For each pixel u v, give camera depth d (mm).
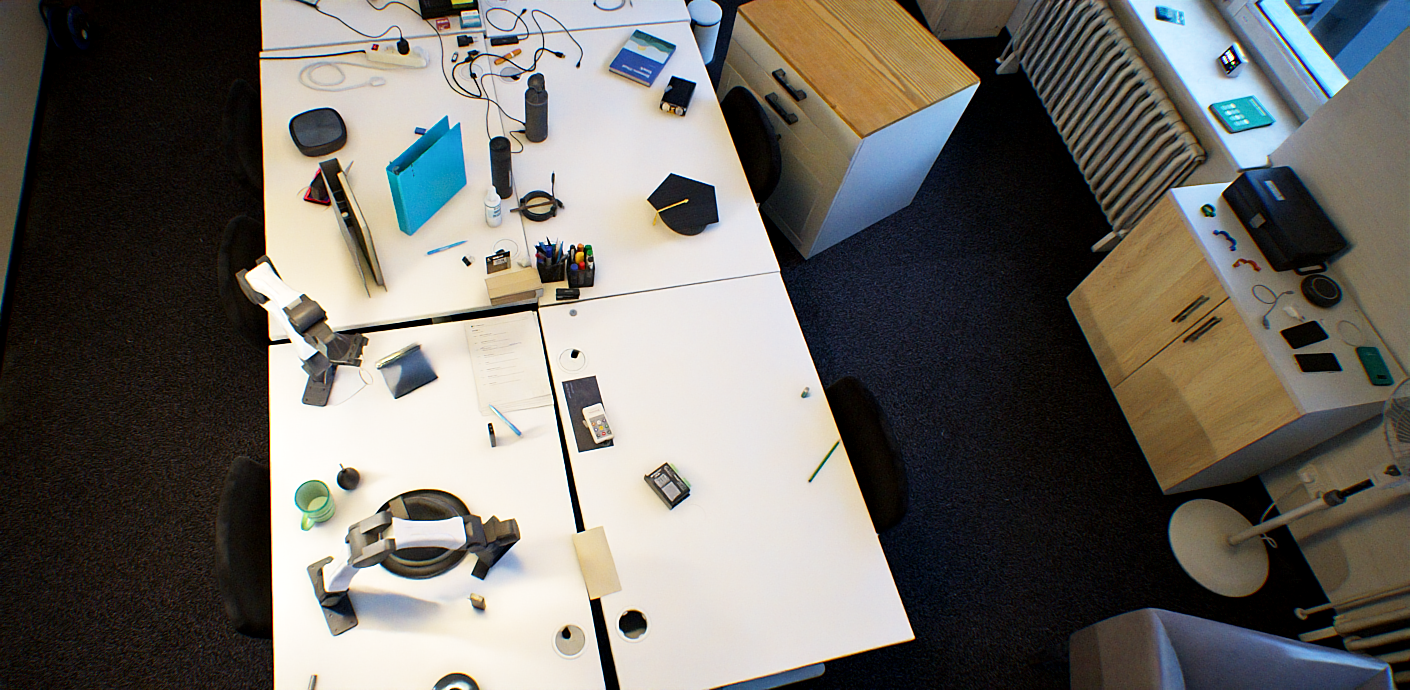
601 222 2910
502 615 2272
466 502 2411
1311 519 3233
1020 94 4469
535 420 2550
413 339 2643
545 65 3241
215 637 2850
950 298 3794
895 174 3627
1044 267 3928
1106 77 3772
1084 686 2643
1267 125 3301
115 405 3208
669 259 2862
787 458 2556
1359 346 2861
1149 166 3600
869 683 2970
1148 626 2422
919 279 3829
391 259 2745
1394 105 2770
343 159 2921
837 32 3402
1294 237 2914
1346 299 2957
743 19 3425
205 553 2979
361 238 2587
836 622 2334
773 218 3890
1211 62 3455
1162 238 3205
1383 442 2937
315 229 2774
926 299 3780
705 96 3238
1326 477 3137
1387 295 2864
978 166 4194
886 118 3196
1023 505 3346
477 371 2605
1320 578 3227
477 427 2523
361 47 3180
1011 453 3451
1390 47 2761
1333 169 2987
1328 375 2794
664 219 2906
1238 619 3200
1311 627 3211
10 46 3620
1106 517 3353
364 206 2835
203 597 2908
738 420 2602
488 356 2632
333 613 2224
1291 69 3320
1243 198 3056
